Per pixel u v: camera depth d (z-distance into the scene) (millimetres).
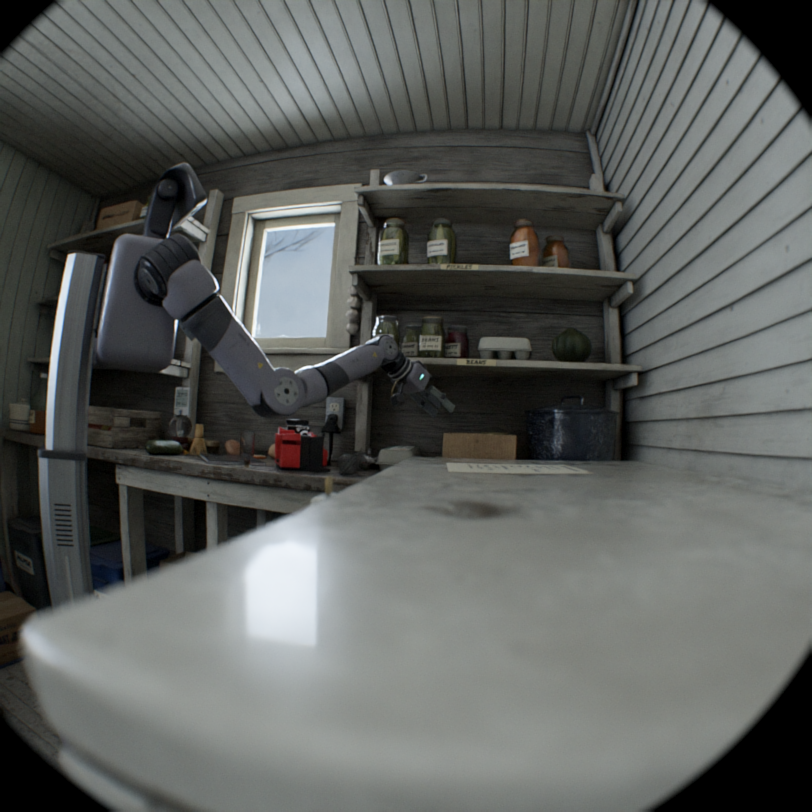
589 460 1137
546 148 1567
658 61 780
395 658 130
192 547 1633
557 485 597
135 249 794
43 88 1025
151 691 92
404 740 84
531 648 133
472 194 1339
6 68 827
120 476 1259
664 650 113
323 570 222
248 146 1743
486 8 948
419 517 376
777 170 451
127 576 1249
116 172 1778
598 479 658
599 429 1145
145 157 1703
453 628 155
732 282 681
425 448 1554
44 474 719
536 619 159
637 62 912
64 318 765
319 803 74
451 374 1491
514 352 1274
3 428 1424
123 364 849
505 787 69
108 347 780
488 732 85
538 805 64
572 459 1146
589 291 1358
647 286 1170
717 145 633
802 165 382
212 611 153
